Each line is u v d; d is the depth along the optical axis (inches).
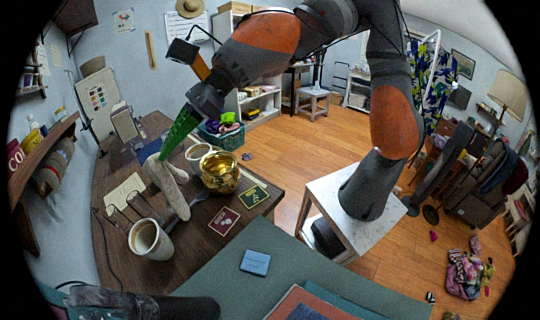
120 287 6.65
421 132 11.29
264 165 64.40
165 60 44.58
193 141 25.00
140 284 7.71
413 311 4.61
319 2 8.03
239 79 9.66
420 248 31.04
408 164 63.24
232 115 66.24
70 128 10.58
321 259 9.70
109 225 11.42
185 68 53.64
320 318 4.21
